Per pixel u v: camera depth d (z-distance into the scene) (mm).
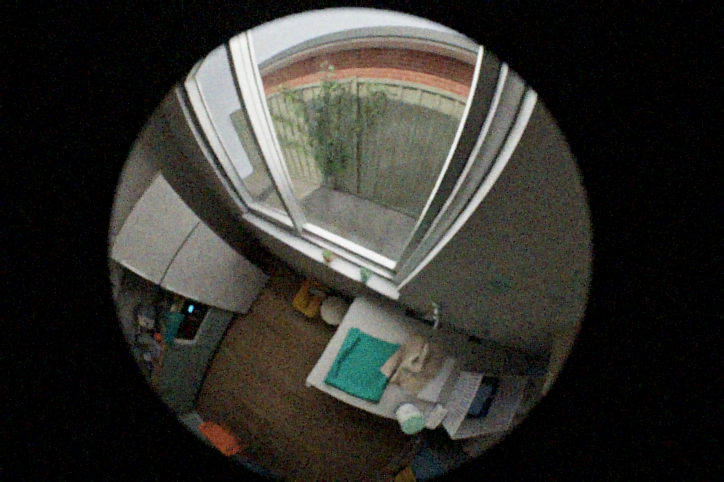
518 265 168
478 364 491
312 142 1902
